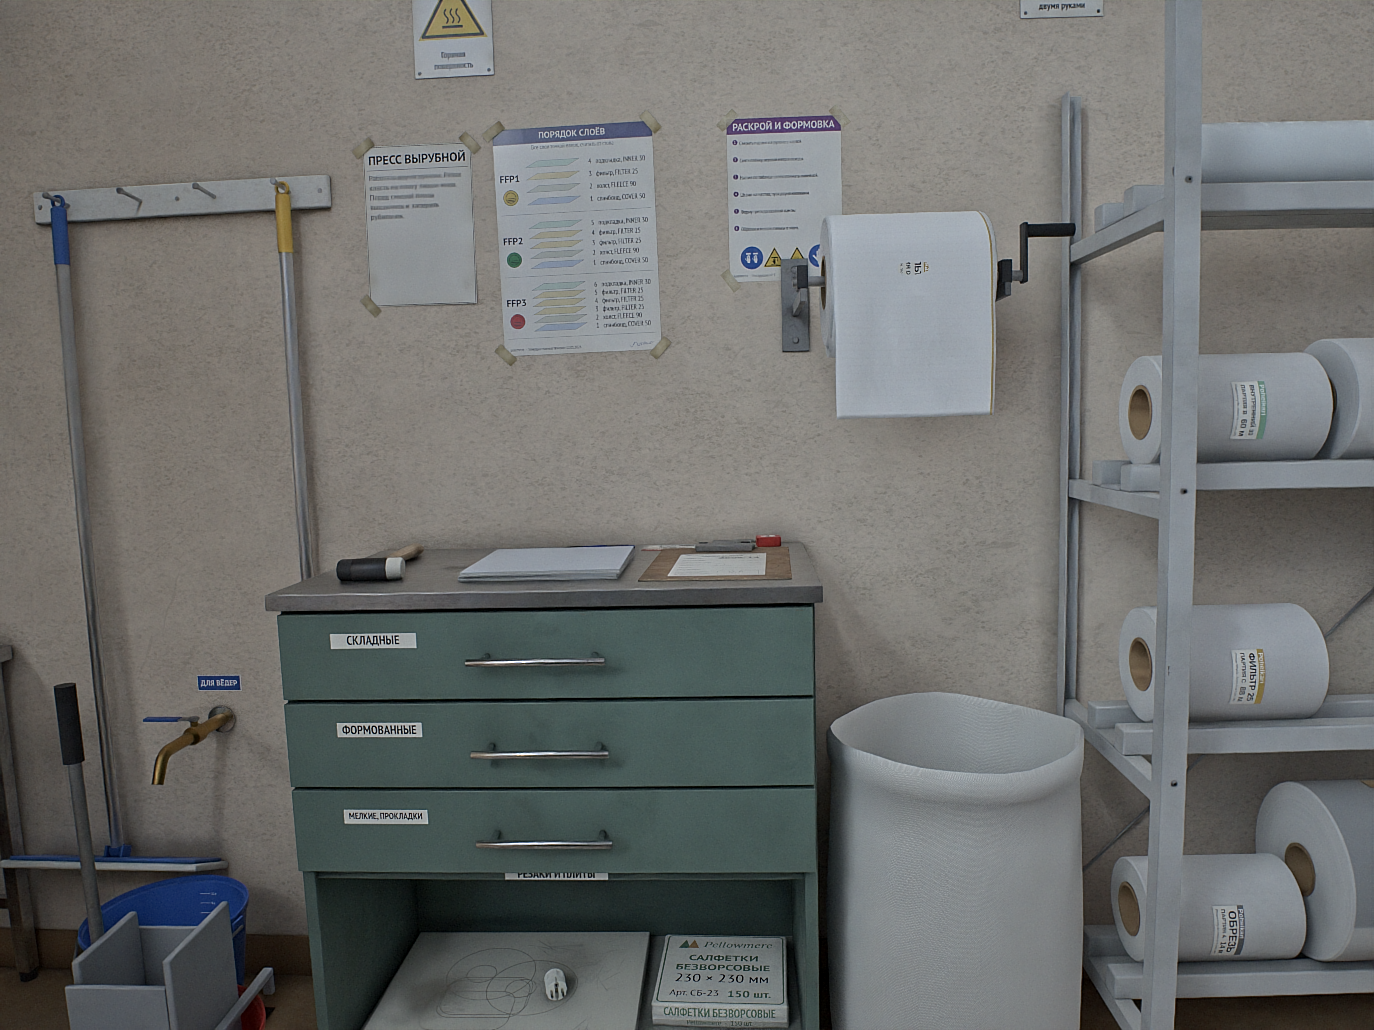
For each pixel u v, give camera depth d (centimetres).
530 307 174.7
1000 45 166.0
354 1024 154.4
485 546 180.0
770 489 176.3
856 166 169.4
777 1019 153.5
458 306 175.4
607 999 159.9
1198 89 120.6
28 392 181.1
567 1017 155.2
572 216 172.6
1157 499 131.3
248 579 182.9
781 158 169.8
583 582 139.1
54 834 190.8
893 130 168.4
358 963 157.0
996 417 172.9
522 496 178.6
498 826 137.9
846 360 142.9
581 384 175.9
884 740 168.2
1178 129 121.3
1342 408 140.1
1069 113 161.0
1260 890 148.3
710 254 172.3
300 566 176.7
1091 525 174.2
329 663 136.5
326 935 145.5
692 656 133.9
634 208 171.9
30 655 186.8
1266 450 140.6
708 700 134.6
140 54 173.2
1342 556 172.5
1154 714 132.6
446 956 174.1
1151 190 136.0
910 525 175.7
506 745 136.6
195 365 178.9
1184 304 123.6
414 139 172.5
